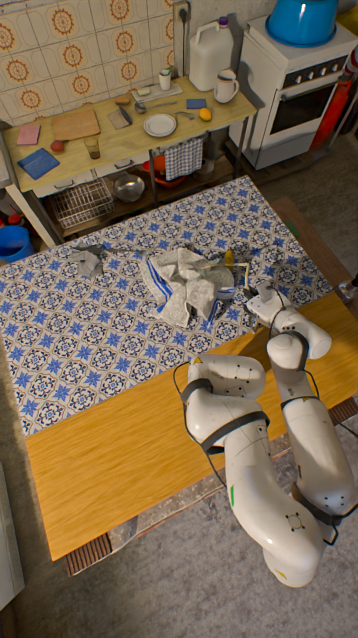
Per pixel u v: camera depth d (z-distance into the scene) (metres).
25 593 1.480
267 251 1.148
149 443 0.879
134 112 1.846
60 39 1.571
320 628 1.412
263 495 0.451
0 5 1.383
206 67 1.794
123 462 0.859
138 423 0.902
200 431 0.567
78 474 0.848
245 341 1.003
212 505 1.619
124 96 1.913
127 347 0.999
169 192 2.265
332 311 1.043
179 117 1.821
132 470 0.851
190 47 1.795
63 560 1.531
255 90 2.050
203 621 1.428
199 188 2.436
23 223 2.294
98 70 1.768
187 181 2.309
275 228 1.193
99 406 0.924
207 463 0.855
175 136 1.751
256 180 2.464
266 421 0.616
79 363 0.979
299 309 1.048
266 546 0.412
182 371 0.964
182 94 1.913
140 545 1.552
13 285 1.103
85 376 0.961
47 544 1.559
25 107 1.766
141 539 1.562
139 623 1.428
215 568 1.509
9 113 1.756
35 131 1.770
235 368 0.657
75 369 0.971
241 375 0.650
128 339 1.011
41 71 1.652
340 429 1.766
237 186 1.287
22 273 1.123
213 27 1.758
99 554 0.797
